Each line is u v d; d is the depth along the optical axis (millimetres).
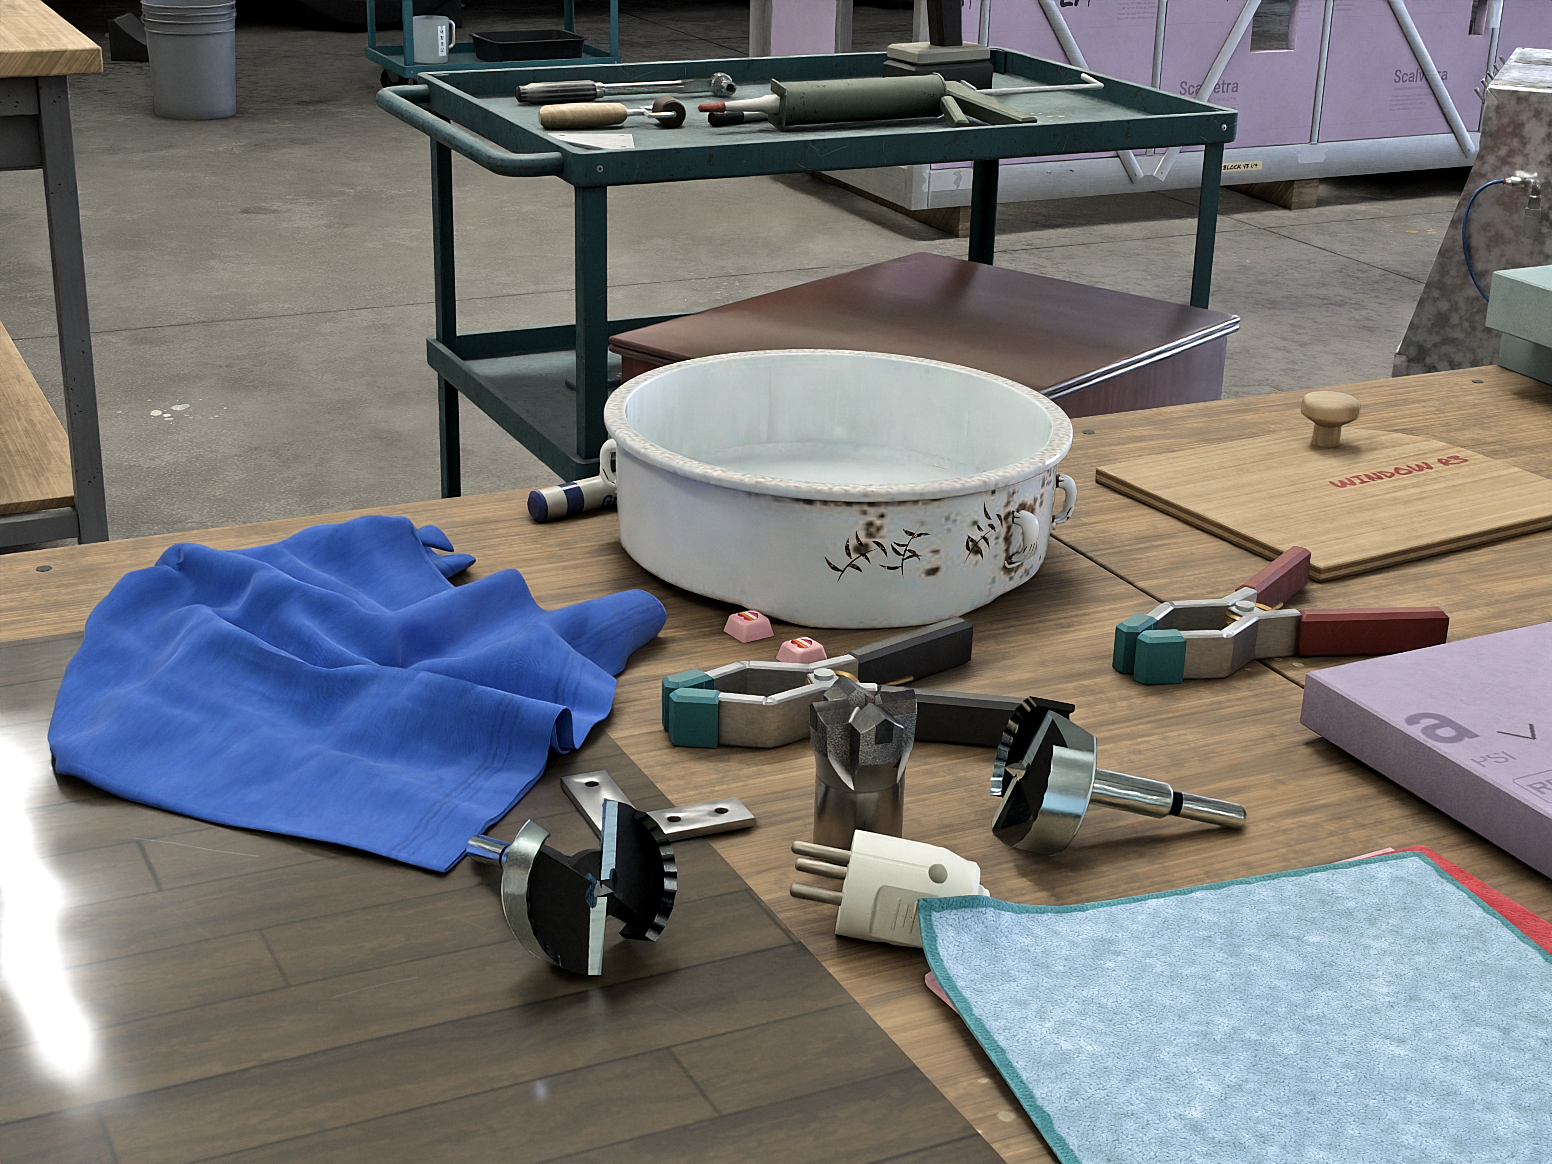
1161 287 5487
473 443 4205
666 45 9142
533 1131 685
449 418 3034
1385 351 4982
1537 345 1498
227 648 954
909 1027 747
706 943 792
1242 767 939
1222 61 6096
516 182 6481
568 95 2874
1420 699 933
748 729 941
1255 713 990
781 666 970
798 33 6281
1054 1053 718
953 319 2244
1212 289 5481
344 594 1032
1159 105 2876
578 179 2398
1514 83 3197
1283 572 1098
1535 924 808
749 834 872
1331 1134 681
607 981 766
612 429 1105
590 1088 707
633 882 780
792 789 909
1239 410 1422
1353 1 6223
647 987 764
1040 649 1051
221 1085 704
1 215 5910
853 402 1253
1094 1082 703
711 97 2955
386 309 5106
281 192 6270
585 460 2522
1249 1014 743
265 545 1051
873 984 772
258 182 6390
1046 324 2235
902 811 852
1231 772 934
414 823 864
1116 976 763
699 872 840
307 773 897
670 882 784
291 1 9111
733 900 820
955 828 881
